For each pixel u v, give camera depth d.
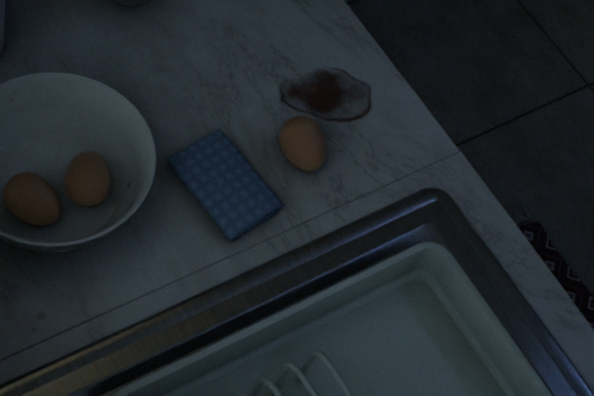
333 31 1.202
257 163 1.092
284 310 0.965
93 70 1.112
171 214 1.043
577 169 2.330
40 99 1.041
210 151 1.071
